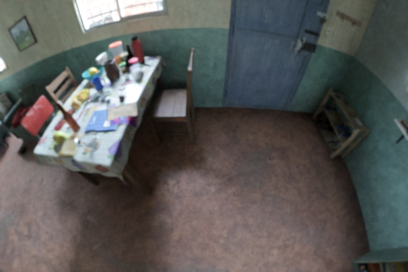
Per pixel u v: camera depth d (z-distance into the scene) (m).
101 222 1.100
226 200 1.271
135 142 1.675
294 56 1.356
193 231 1.105
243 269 0.888
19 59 1.190
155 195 1.300
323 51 1.232
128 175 0.938
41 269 0.648
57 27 1.038
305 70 1.458
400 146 0.653
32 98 1.505
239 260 0.939
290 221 1.100
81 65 1.480
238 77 1.647
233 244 1.027
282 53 1.354
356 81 1.203
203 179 1.402
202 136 1.719
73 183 1.316
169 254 0.980
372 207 0.870
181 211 1.213
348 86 1.350
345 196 1.154
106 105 0.945
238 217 1.169
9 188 1.106
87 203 1.198
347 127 1.359
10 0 0.560
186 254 0.983
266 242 1.012
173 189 1.341
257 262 0.914
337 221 1.011
